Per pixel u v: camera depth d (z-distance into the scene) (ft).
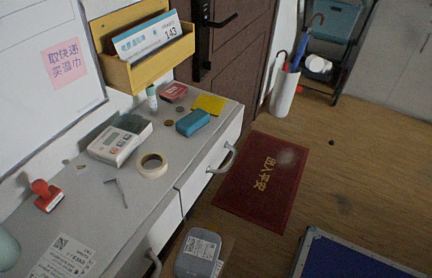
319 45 8.554
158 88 2.311
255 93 5.819
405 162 5.841
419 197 5.108
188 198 1.778
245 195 5.020
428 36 5.493
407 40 5.924
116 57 1.517
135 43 1.606
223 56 3.373
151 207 1.467
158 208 1.472
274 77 7.187
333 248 3.735
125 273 1.295
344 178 5.443
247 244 4.338
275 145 6.055
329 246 3.758
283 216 4.719
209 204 4.873
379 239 4.428
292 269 3.732
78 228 1.348
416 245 4.321
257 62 4.992
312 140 6.266
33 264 1.184
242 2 3.259
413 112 6.956
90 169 1.644
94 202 1.471
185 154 1.772
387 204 4.979
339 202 4.998
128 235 1.339
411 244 4.340
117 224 1.380
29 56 1.139
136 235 1.349
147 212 1.442
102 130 1.863
